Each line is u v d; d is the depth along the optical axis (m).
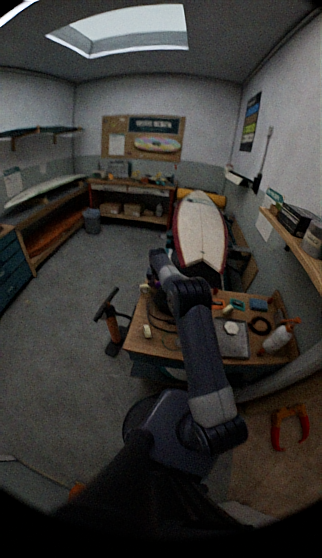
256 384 0.750
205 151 2.495
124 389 1.041
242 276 1.463
